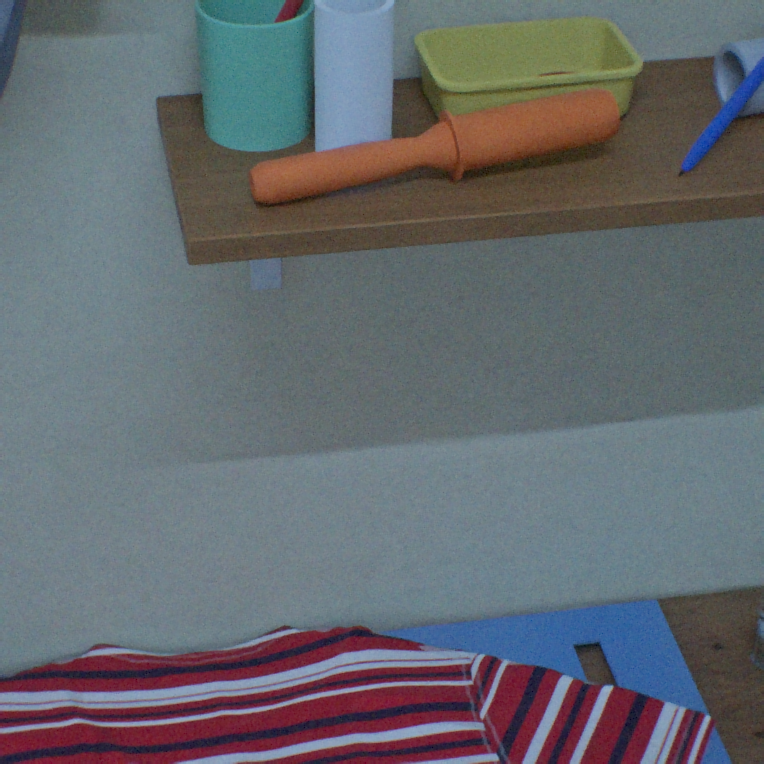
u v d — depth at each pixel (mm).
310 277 1438
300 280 1438
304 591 1600
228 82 1249
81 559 1542
